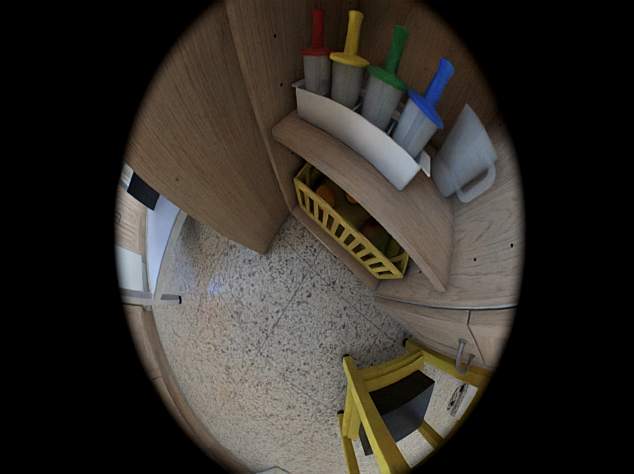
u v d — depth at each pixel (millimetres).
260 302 427
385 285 305
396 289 244
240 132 156
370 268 326
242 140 169
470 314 53
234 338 371
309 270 470
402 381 217
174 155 65
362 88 175
